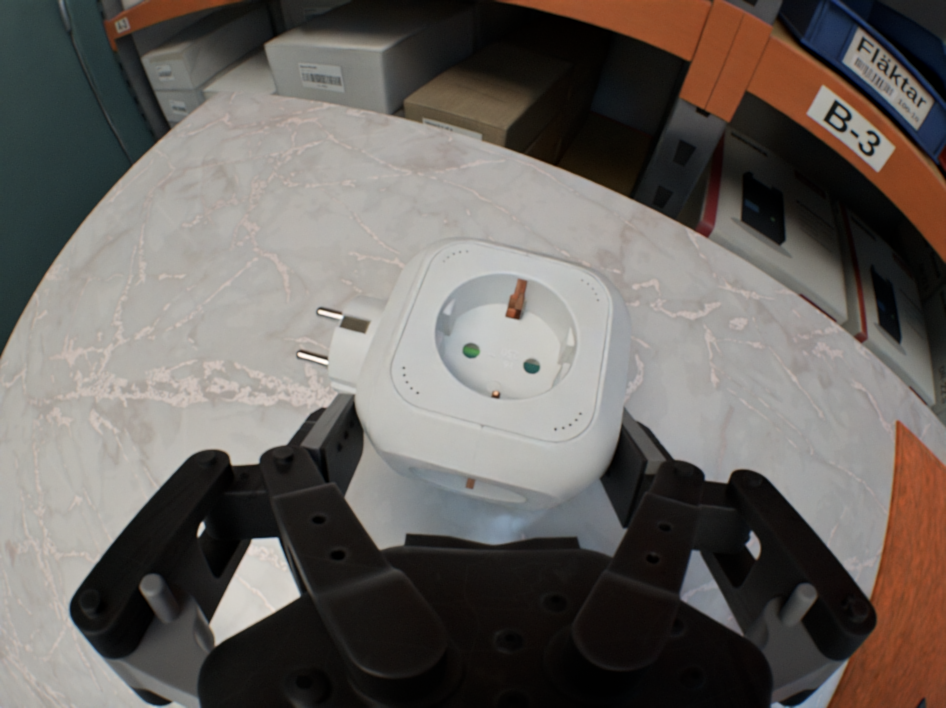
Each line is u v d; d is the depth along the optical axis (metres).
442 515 0.162
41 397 0.166
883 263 0.352
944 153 0.118
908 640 0.106
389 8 0.390
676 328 0.203
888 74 0.107
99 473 0.154
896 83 0.106
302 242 0.217
